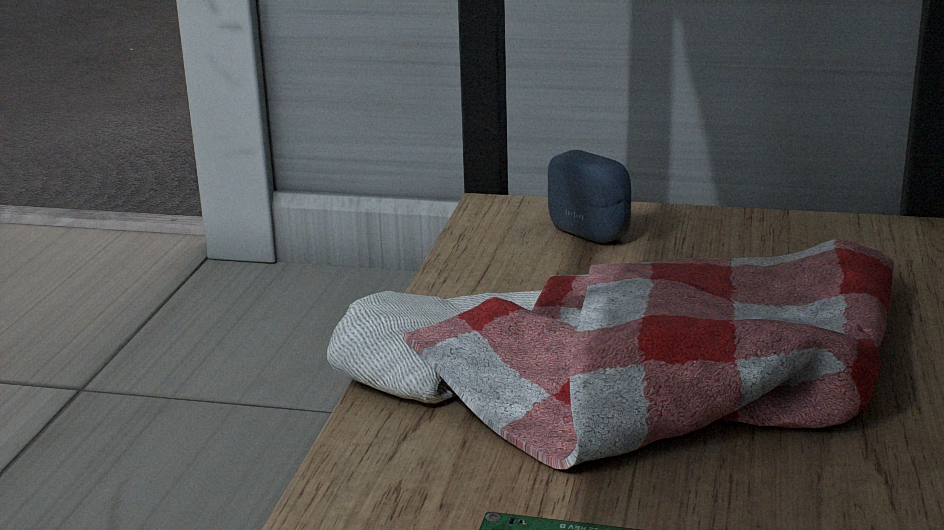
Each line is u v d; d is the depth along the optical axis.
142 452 0.950
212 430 0.975
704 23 1.080
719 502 0.549
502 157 0.866
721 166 1.126
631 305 0.650
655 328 0.607
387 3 1.130
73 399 1.025
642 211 0.835
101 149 1.546
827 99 1.083
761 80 1.089
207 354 1.081
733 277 0.700
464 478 0.570
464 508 0.550
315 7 1.145
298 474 0.577
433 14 1.125
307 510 0.552
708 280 0.695
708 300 0.668
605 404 0.576
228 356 1.077
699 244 0.786
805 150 1.105
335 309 1.149
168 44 1.963
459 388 0.607
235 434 0.969
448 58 1.138
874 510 0.541
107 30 2.049
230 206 1.222
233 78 1.169
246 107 1.178
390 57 1.149
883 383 0.633
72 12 2.162
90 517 0.880
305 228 1.222
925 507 0.541
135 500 0.896
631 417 0.571
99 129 1.613
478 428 0.607
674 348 0.595
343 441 0.600
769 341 0.590
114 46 1.961
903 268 0.748
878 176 1.100
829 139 1.097
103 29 2.055
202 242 1.290
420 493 0.561
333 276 1.210
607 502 0.551
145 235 1.310
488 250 0.787
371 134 1.182
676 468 0.572
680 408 0.576
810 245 0.780
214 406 1.006
